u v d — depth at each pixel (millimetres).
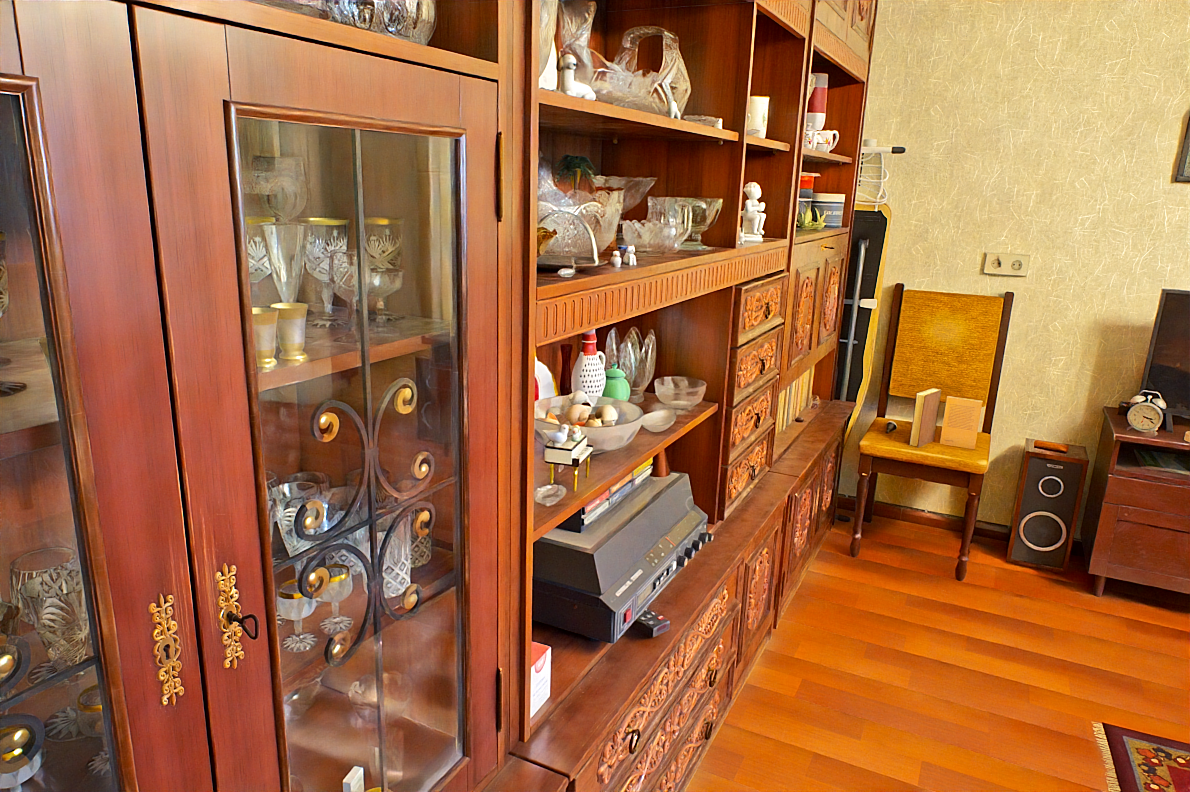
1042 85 2946
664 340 1984
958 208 3158
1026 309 3130
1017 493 3114
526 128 1014
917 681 2368
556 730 1281
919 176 3195
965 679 2385
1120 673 2440
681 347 1968
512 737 1232
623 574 1528
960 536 3377
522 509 1150
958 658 2491
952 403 2958
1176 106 2786
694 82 1811
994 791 1942
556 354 1900
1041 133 2980
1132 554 2787
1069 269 3036
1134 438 2683
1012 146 3031
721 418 1962
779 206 2244
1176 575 2741
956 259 3201
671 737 1698
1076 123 2925
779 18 1882
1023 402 3207
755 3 1721
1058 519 3031
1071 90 2910
